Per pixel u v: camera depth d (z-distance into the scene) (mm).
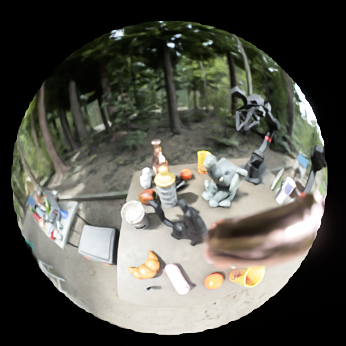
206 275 212
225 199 400
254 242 56
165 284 203
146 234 370
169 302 135
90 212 1521
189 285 191
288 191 255
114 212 1522
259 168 469
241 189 477
